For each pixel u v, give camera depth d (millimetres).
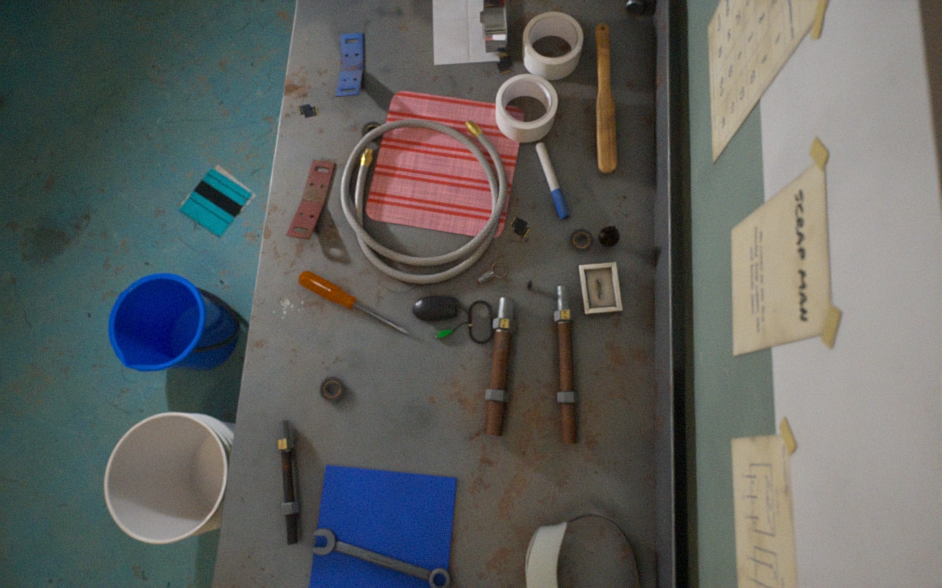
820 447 482
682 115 945
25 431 1841
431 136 1012
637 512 864
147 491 1562
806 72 537
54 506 1785
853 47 462
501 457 892
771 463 567
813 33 523
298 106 1041
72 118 2076
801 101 544
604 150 952
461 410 910
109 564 1740
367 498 887
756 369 615
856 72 456
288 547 881
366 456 903
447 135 1011
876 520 406
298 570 873
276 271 977
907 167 391
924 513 360
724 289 719
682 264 905
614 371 910
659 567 827
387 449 904
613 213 966
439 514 876
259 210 1960
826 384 478
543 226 968
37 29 2167
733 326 681
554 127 1005
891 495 391
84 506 1780
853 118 457
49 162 2043
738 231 680
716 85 782
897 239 397
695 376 816
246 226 1950
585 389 907
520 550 862
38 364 1886
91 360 1879
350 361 937
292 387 933
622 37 1035
